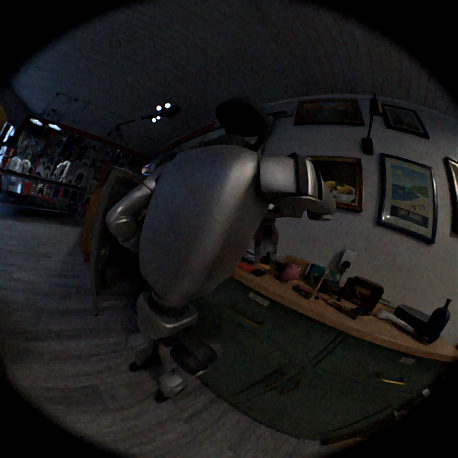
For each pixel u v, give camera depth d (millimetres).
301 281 453
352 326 160
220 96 1043
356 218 504
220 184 140
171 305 214
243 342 326
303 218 699
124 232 260
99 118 1487
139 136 2437
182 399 241
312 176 136
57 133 1268
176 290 163
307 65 320
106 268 658
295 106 783
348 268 472
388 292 313
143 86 837
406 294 235
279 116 862
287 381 189
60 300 459
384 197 388
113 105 1154
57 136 1315
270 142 917
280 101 876
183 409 178
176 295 167
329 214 253
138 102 1182
